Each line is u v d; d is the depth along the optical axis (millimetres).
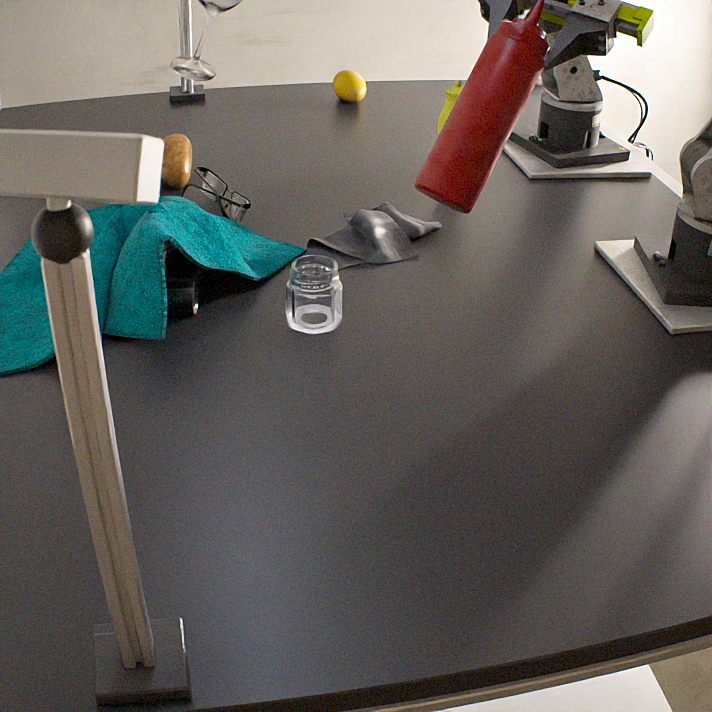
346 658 566
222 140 1326
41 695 526
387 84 1587
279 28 1760
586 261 1033
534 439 758
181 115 1424
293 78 1828
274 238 1055
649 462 735
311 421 772
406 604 606
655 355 871
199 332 883
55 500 678
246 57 1781
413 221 1062
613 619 593
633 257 1027
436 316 919
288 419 773
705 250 932
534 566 637
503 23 743
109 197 348
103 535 470
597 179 1248
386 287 965
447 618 596
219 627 584
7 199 1147
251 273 946
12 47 1659
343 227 1068
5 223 1085
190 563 631
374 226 1027
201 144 1311
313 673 555
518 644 577
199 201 1139
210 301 932
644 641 587
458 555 645
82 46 1693
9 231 1066
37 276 943
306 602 605
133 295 858
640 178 1263
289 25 1760
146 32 1707
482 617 597
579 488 707
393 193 1173
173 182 1153
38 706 519
